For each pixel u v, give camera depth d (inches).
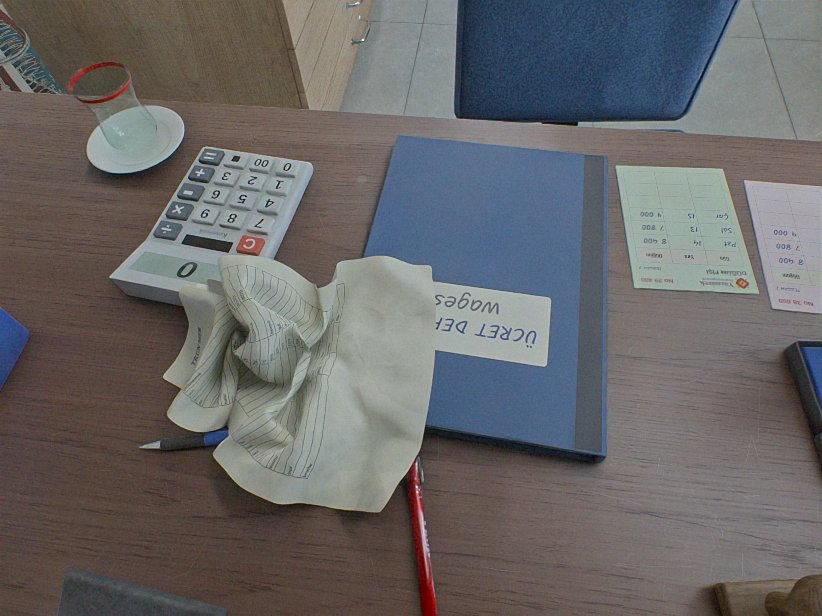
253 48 46.62
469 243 18.37
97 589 11.34
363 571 14.02
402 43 74.09
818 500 14.47
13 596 14.04
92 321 18.28
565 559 13.98
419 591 13.73
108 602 11.29
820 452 14.96
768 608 12.60
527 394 15.50
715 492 14.68
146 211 20.75
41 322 18.34
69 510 15.10
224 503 15.04
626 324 17.43
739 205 19.76
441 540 14.33
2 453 16.03
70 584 11.43
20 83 44.06
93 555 14.47
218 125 23.13
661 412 15.88
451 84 69.21
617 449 15.38
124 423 16.36
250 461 14.54
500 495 14.86
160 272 17.95
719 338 17.04
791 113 64.04
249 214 19.64
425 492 14.98
